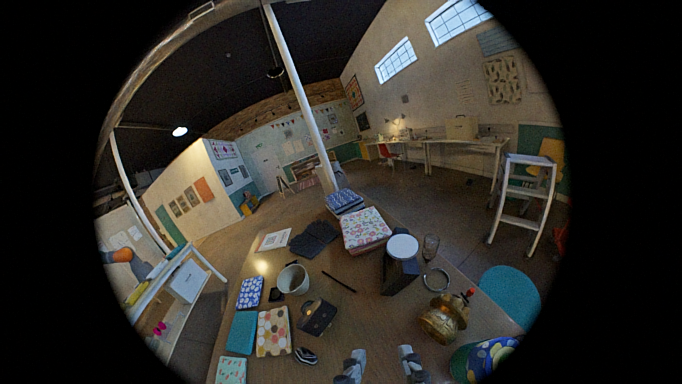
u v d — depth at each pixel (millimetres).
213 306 865
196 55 866
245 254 1784
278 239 616
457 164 1853
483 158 1275
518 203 634
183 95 1484
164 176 2277
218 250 2152
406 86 2100
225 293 1059
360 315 217
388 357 115
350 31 1811
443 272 220
